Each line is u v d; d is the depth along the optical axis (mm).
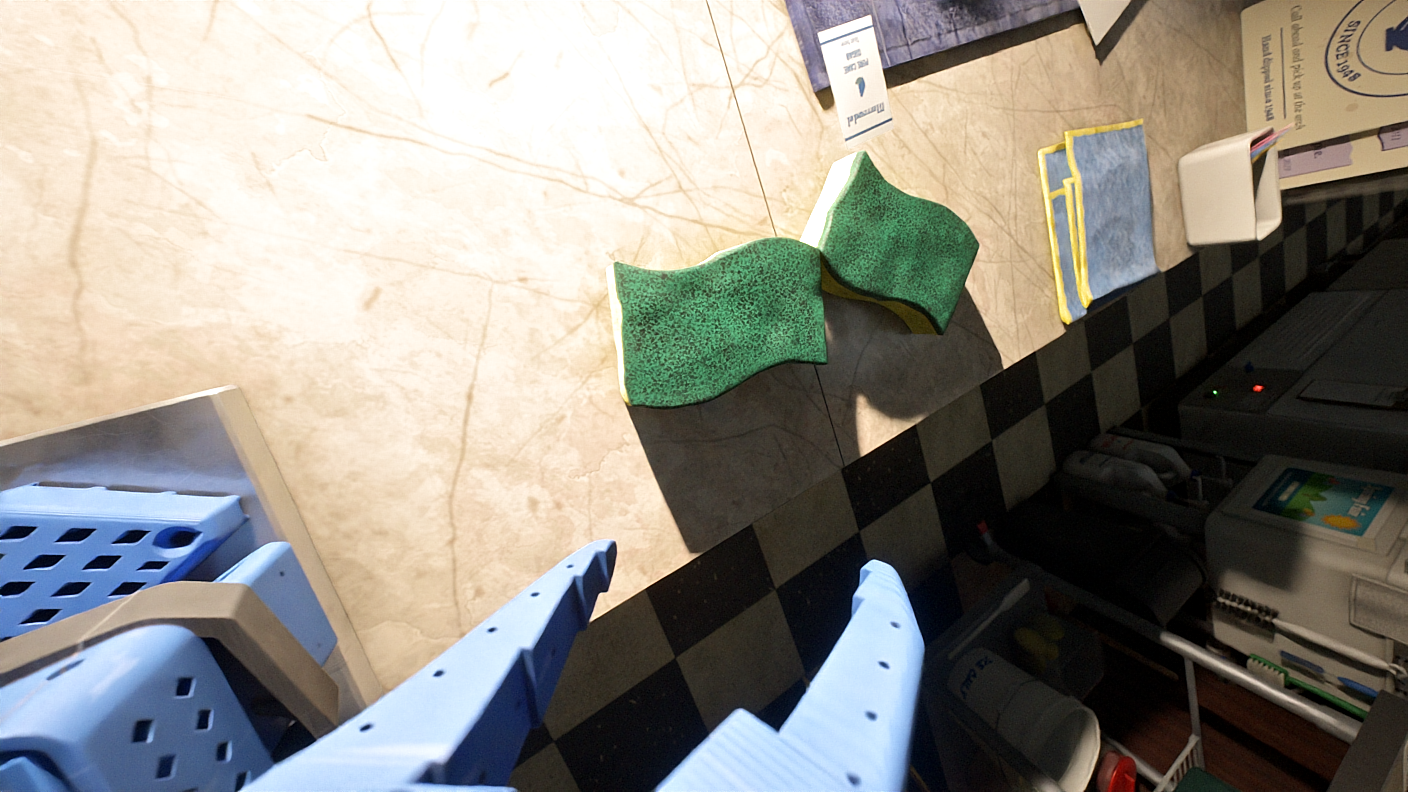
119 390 148
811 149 250
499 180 188
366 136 169
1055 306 351
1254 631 1257
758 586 1162
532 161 193
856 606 87
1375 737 719
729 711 1154
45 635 87
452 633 194
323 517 173
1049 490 1655
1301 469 1304
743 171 234
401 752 56
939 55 283
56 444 133
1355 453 1429
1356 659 1030
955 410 1416
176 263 151
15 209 136
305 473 169
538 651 77
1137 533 1296
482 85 183
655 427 224
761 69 234
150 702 79
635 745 1054
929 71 280
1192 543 1436
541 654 78
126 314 147
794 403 257
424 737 58
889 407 288
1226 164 379
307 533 169
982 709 1043
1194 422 1769
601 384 212
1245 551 1204
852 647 74
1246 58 442
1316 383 1608
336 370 171
